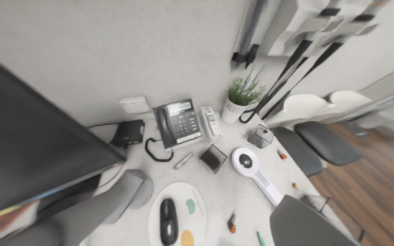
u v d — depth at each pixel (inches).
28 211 9.85
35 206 10.18
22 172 6.44
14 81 4.05
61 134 6.29
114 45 9.40
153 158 14.38
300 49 9.19
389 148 44.14
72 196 10.63
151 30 9.04
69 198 10.39
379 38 13.33
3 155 5.34
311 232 3.47
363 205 29.22
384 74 22.00
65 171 8.15
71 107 14.48
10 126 4.78
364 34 8.10
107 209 4.93
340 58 15.48
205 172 13.68
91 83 12.09
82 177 9.43
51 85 11.20
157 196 11.48
